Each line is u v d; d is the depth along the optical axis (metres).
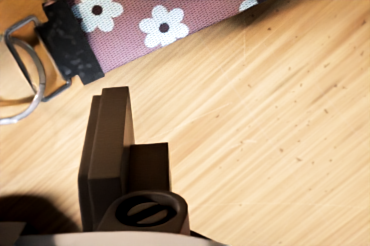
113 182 0.123
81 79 0.226
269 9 0.232
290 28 0.236
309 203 0.270
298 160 0.261
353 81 0.250
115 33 0.222
